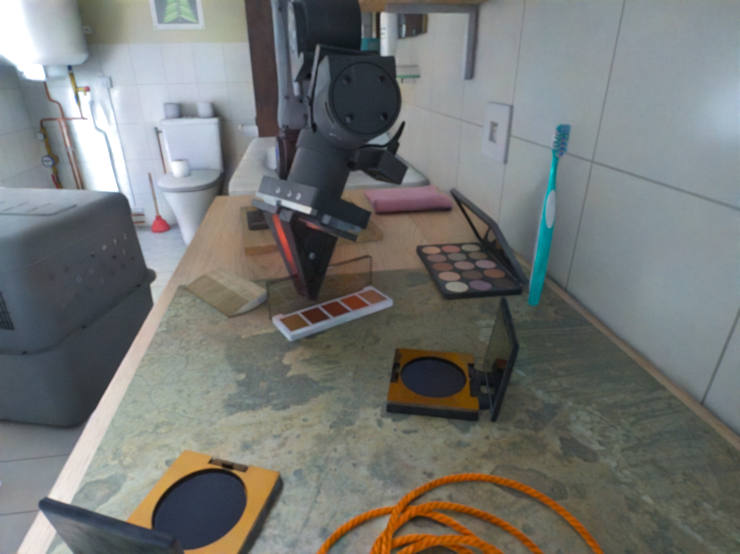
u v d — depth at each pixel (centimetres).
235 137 320.8
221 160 309.8
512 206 64.9
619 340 42.8
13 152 275.3
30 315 127.1
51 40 240.1
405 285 53.5
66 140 304.9
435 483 27.6
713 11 31.7
